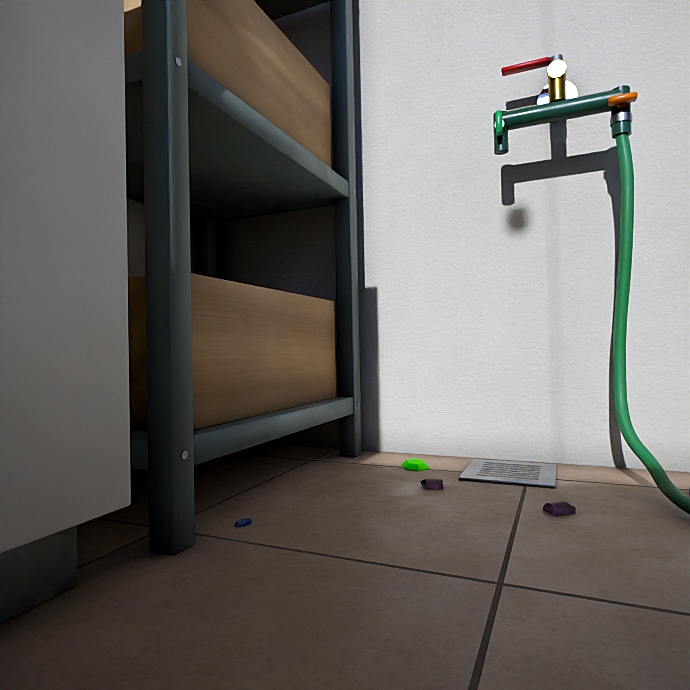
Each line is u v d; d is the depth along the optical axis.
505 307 0.784
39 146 0.313
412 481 0.667
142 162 0.657
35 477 0.305
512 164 0.781
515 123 0.691
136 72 0.460
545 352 0.761
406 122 0.851
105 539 0.480
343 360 0.831
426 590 0.366
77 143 0.338
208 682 0.269
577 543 0.447
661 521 0.498
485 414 0.796
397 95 0.858
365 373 0.879
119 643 0.307
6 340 0.291
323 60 0.915
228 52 0.570
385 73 0.867
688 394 0.687
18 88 0.301
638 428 0.710
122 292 0.369
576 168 0.745
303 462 0.793
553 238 0.757
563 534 0.469
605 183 0.729
